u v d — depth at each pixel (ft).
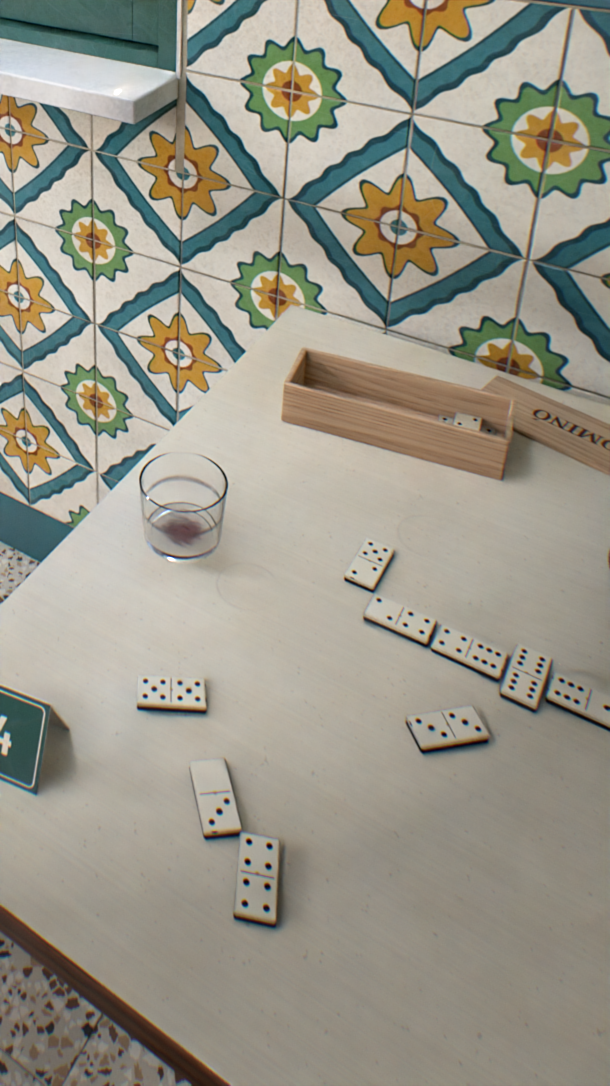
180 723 2.327
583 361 3.666
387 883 2.005
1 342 5.449
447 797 2.158
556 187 3.502
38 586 2.696
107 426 5.211
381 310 4.063
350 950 1.900
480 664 2.419
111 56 4.420
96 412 5.228
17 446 5.683
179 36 4.139
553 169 3.486
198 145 4.282
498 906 1.962
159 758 2.252
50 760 2.254
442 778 2.195
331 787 2.183
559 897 1.974
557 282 3.619
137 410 5.045
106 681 2.431
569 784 2.177
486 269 3.752
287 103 3.976
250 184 4.203
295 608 2.612
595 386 3.674
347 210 3.990
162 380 4.877
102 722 2.334
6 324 5.375
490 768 2.213
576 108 3.376
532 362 3.779
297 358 3.340
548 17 3.325
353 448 3.157
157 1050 1.815
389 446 3.135
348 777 2.202
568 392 3.741
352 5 3.687
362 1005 1.820
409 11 3.576
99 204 4.709
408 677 2.422
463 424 3.142
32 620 2.597
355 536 2.829
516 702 2.345
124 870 2.039
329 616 2.586
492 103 3.526
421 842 2.075
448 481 3.016
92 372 5.131
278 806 2.149
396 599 2.630
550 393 3.379
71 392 5.274
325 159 3.967
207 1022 1.802
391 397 3.306
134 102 3.982
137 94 4.035
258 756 2.251
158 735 2.302
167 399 4.902
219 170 4.266
